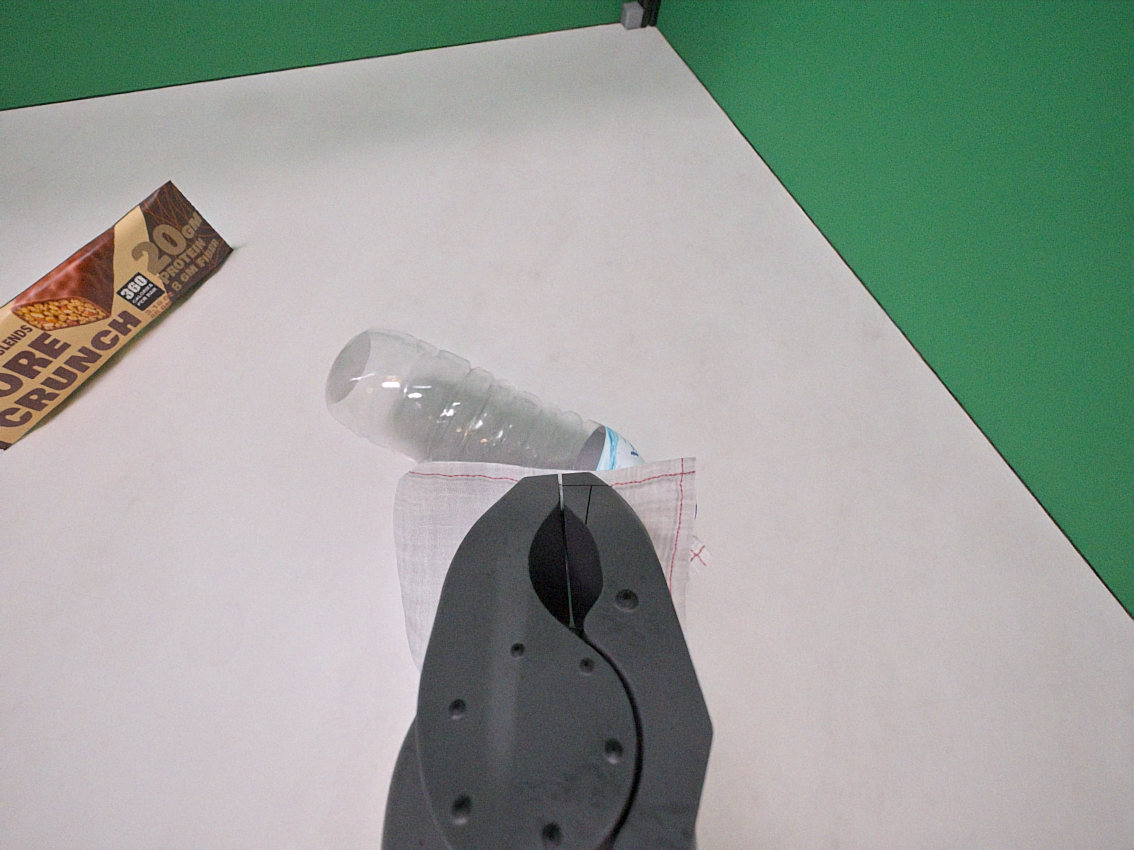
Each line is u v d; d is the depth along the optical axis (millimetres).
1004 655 245
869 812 212
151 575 233
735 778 214
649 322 323
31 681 211
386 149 379
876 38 287
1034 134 232
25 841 189
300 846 194
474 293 323
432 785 76
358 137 383
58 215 327
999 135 245
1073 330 242
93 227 324
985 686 238
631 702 91
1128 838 215
